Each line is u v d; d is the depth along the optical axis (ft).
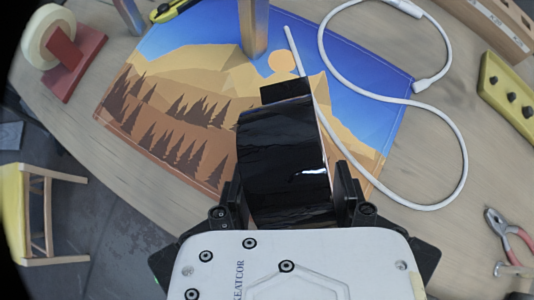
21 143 3.235
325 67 1.124
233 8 1.134
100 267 3.217
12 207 1.722
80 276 3.105
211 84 1.051
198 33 1.089
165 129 0.995
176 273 0.313
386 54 1.184
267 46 1.111
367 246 0.352
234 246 0.350
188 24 1.093
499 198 1.130
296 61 1.094
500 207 1.122
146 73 1.027
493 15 1.115
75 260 2.825
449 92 1.195
